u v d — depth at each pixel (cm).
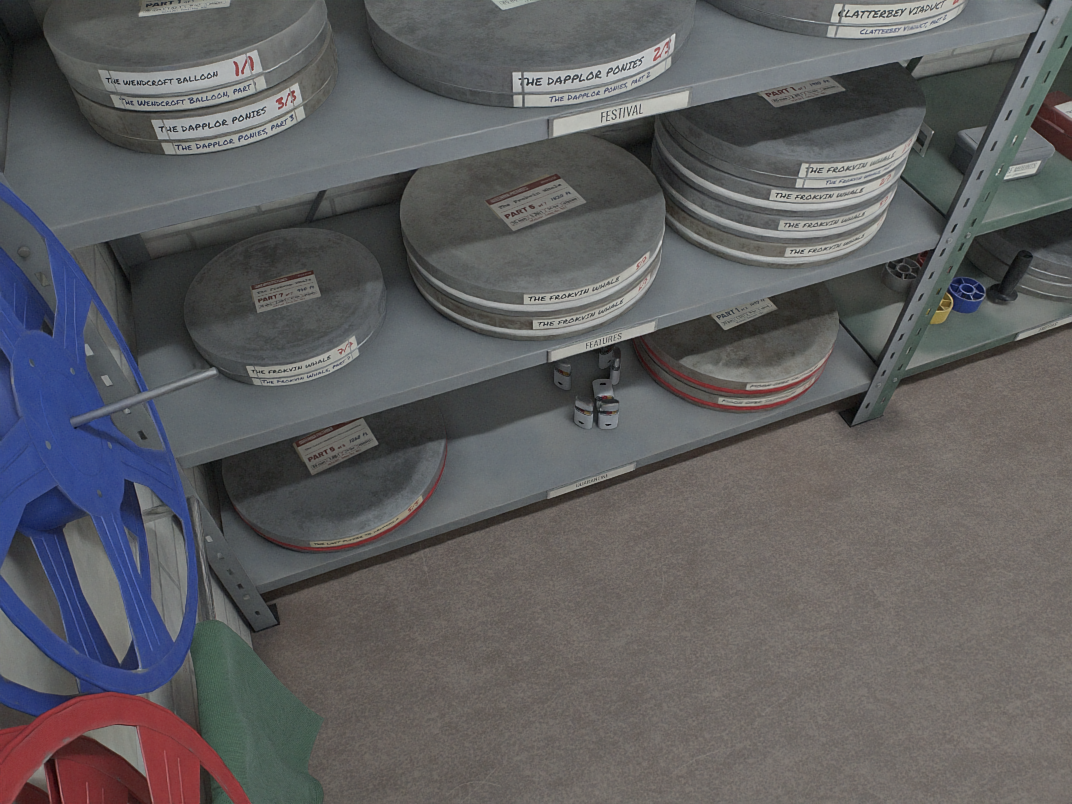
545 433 147.8
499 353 111.8
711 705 130.3
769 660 134.9
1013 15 98.6
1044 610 140.0
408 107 85.6
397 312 117.0
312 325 108.9
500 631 138.5
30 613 41.9
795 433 164.8
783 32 95.7
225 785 46.5
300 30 79.0
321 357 106.5
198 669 77.3
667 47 87.3
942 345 161.0
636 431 148.0
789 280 121.3
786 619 139.5
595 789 122.4
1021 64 108.9
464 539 149.9
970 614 139.7
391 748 126.3
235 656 83.7
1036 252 164.3
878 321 165.4
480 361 110.8
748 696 131.1
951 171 138.0
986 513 152.5
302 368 106.4
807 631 138.1
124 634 72.5
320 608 141.3
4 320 51.2
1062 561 145.9
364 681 133.1
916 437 163.9
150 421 94.6
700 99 90.1
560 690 132.0
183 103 76.1
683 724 128.4
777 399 148.2
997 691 131.1
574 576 145.0
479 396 153.4
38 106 86.6
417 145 81.3
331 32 87.0
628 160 124.0
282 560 131.7
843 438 163.9
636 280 113.2
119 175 78.4
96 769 41.5
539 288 106.1
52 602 59.6
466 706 130.4
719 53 92.5
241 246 119.3
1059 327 183.4
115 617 71.5
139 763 72.0
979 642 136.4
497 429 148.5
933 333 163.2
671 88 87.7
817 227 116.2
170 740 41.9
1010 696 130.6
